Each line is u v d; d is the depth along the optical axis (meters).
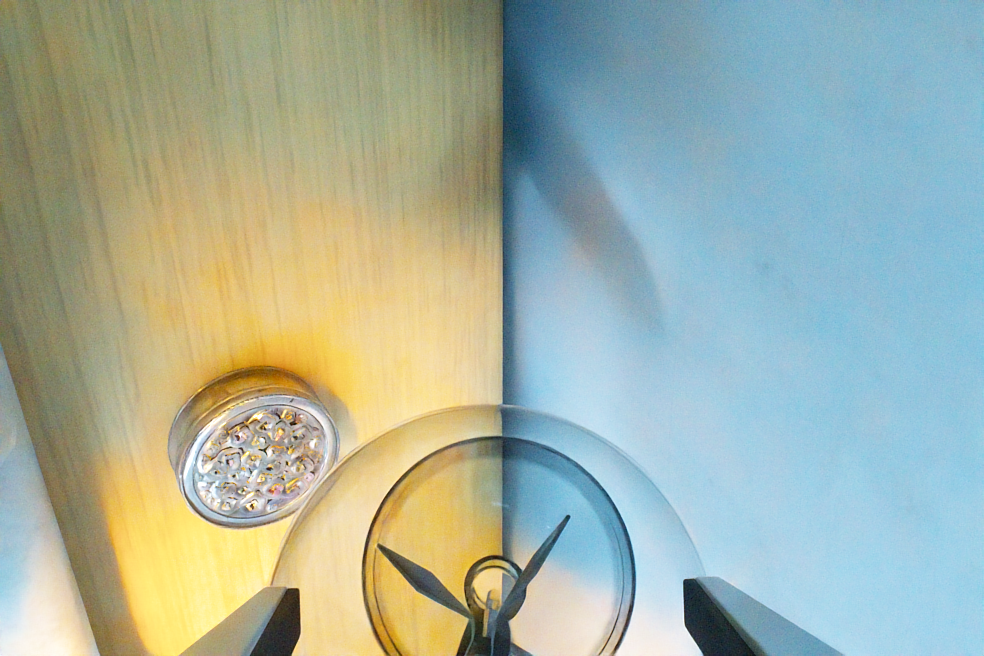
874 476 0.233
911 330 0.212
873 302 0.219
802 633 0.123
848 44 0.207
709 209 0.263
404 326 0.345
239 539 0.357
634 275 0.305
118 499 0.326
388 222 0.322
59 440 0.306
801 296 0.240
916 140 0.198
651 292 0.299
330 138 0.299
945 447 0.211
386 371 0.351
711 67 0.248
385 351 0.346
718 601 0.138
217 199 0.292
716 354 0.277
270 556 0.368
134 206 0.282
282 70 0.282
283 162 0.296
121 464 0.320
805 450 0.253
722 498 0.292
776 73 0.228
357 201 0.313
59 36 0.252
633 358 0.318
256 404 0.311
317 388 0.341
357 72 0.293
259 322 0.318
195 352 0.313
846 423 0.237
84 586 0.336
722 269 0.265
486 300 0.356
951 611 0.222
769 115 0.234
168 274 0.296
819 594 0.262
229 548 0.357
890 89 0.201
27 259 0.275
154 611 0.355
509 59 0.342
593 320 0.335
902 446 0.222
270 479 0.325
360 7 0.284
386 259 0.329
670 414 0.306
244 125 0.285
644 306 0.304
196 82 0.273
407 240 0.329
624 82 0.284
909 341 0.213
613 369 0.331
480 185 0.331
